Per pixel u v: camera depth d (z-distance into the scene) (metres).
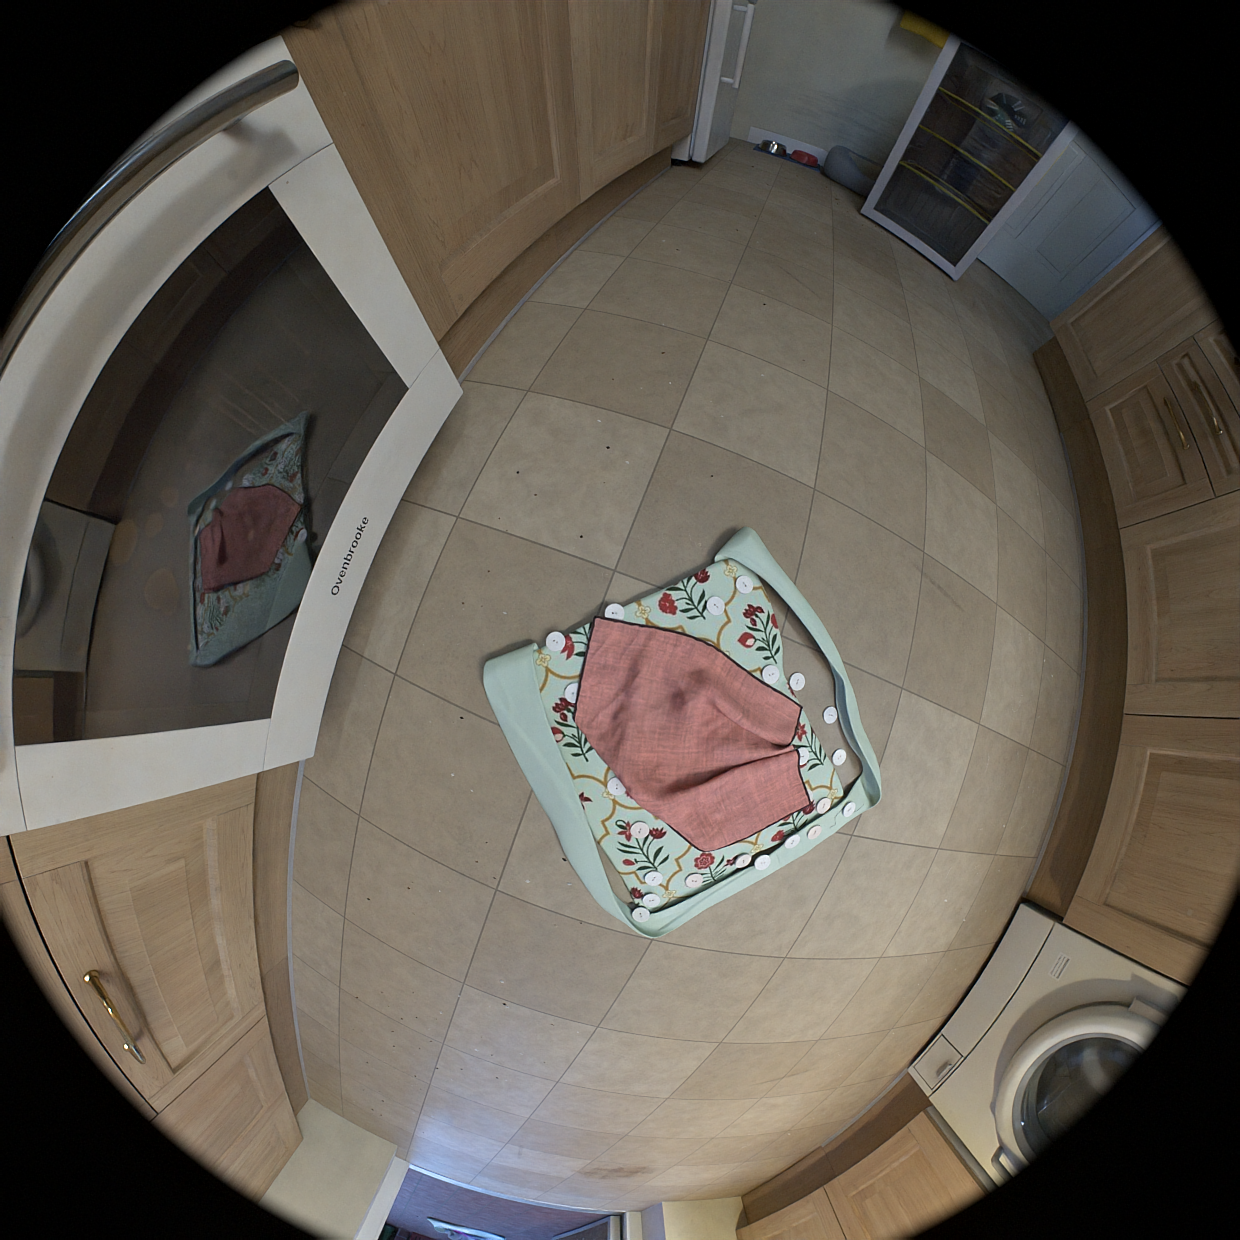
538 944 0.393
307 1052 0.314
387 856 0.406
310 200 0.086
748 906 0.401
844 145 0.556
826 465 0.477
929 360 0.523
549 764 0.401
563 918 0.400
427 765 0.425
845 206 0.637
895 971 0.371
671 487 0.469
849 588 0.454
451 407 0.387
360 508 0.316
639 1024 0.371
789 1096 0.324
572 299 0.518
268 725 0.259
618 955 0.392
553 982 0.384
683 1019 0.372
